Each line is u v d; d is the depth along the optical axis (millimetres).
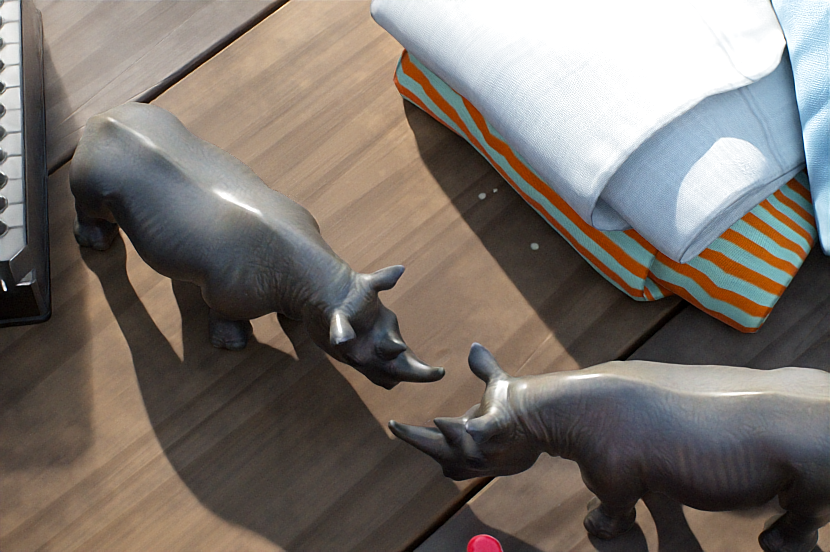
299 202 614
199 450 565
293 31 653
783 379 511
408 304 592
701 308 581
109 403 575
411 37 606
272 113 634
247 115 634
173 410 573
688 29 586
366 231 607
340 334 529
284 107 635
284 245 535
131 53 649
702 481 508
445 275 598
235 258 541
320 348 584
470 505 554
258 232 537
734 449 504
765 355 580
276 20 656
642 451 507
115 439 568
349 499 556
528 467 530
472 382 577
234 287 544
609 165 555
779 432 502
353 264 601
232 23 656
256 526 551
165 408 573
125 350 585
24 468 563
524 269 599
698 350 581
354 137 628
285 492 557
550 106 570
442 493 556
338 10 658
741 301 573
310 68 644
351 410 572
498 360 581
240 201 543
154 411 573
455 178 618
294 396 575
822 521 530
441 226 608
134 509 555
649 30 582
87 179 559
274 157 624
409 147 625
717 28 589
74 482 560
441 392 575
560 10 590
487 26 589
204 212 546
